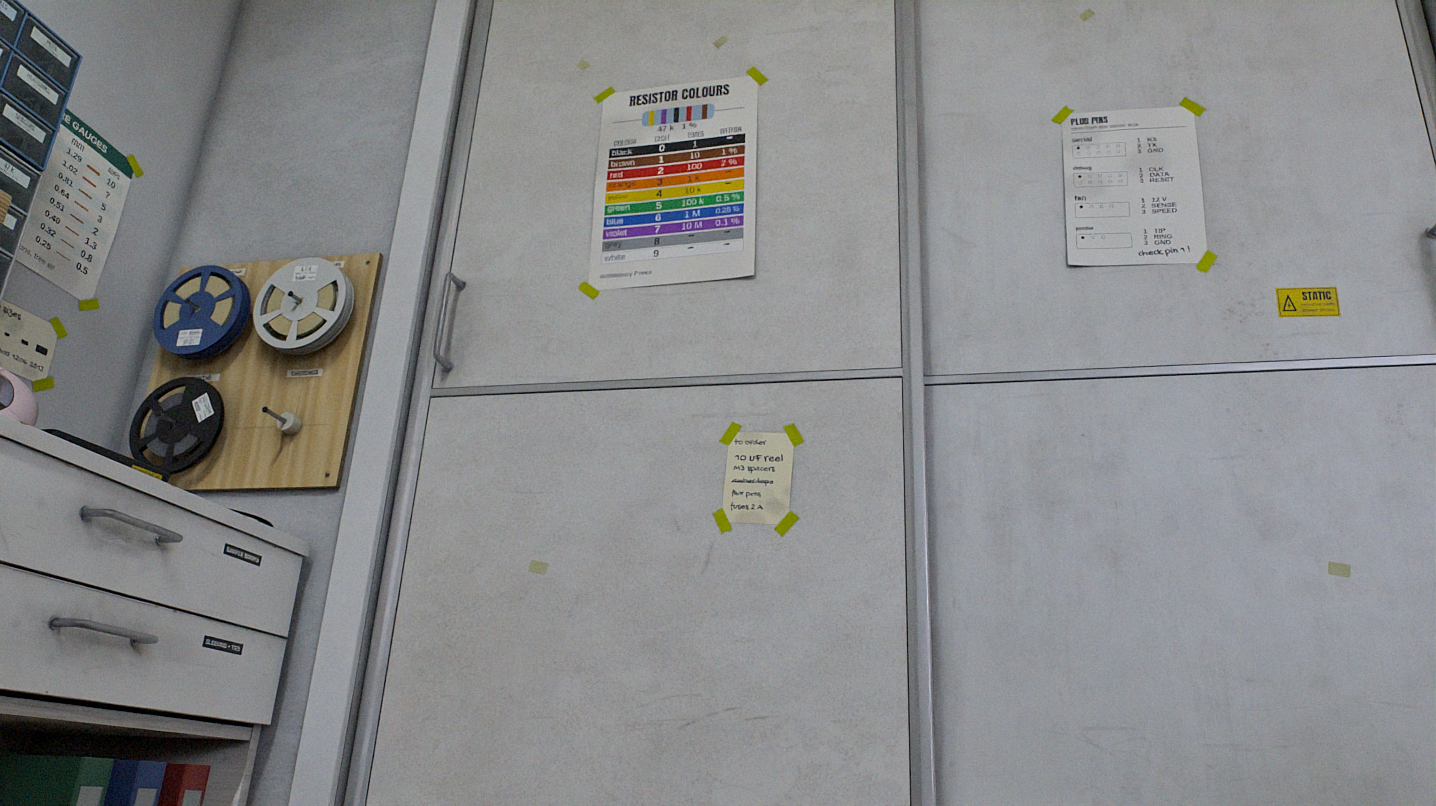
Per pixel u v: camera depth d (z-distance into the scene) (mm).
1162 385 1554
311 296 1799
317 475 1726
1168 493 1495
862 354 1636
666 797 1452
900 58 1823
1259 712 1367
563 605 1589
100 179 1828
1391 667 1353
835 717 1443
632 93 1928
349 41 2107
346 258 1883
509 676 1566
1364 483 1443
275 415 1720
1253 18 1749
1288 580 1418
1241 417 1512
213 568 1457
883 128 1782
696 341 1708
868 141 1779
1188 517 1476
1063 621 1461
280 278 1828
